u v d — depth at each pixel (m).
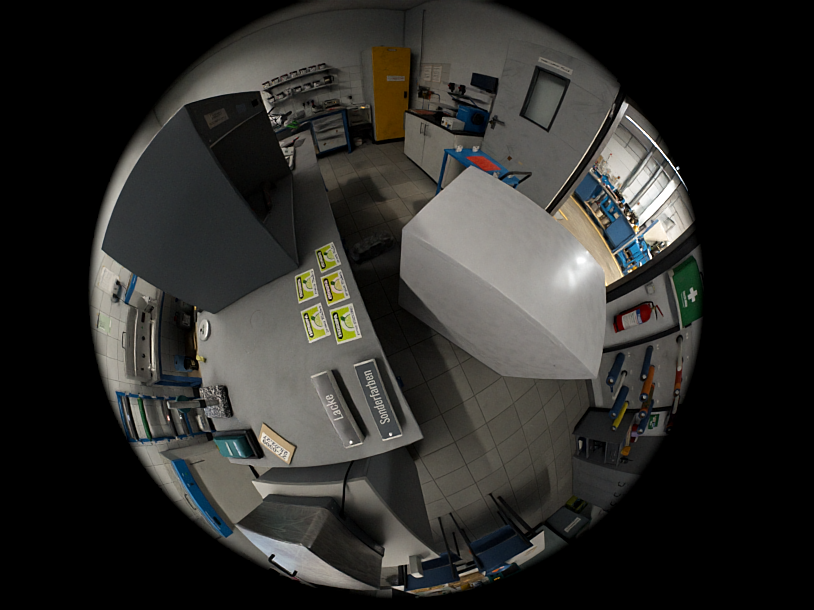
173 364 0.703
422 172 2.087
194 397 0.801
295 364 0.409
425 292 0.783
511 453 0.875
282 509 0.125
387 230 1.665
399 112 1.927
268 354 0.413
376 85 1.348
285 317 0.457
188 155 0.074
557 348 0.410
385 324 1.334
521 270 0.465
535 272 0.464
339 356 0.423
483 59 0.475
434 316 0.964
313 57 0.687
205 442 0.556
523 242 0.508
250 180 0.600
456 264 0.482
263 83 0.686
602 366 0.807
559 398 1.024
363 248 1.448
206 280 0.311
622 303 0.601
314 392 0.384
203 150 0.092
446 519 0.594
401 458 0.681
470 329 0.782
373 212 1.761
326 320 0.457
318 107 1.655
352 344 0.436
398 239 1.625
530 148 0.871
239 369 0.385
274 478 0.245
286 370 0.401
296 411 0.358
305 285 0.494
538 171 0.951
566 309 0.416
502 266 0.467
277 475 0.267
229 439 0.232
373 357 0.425
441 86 1.199
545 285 0.447
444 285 0.624
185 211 0.144
